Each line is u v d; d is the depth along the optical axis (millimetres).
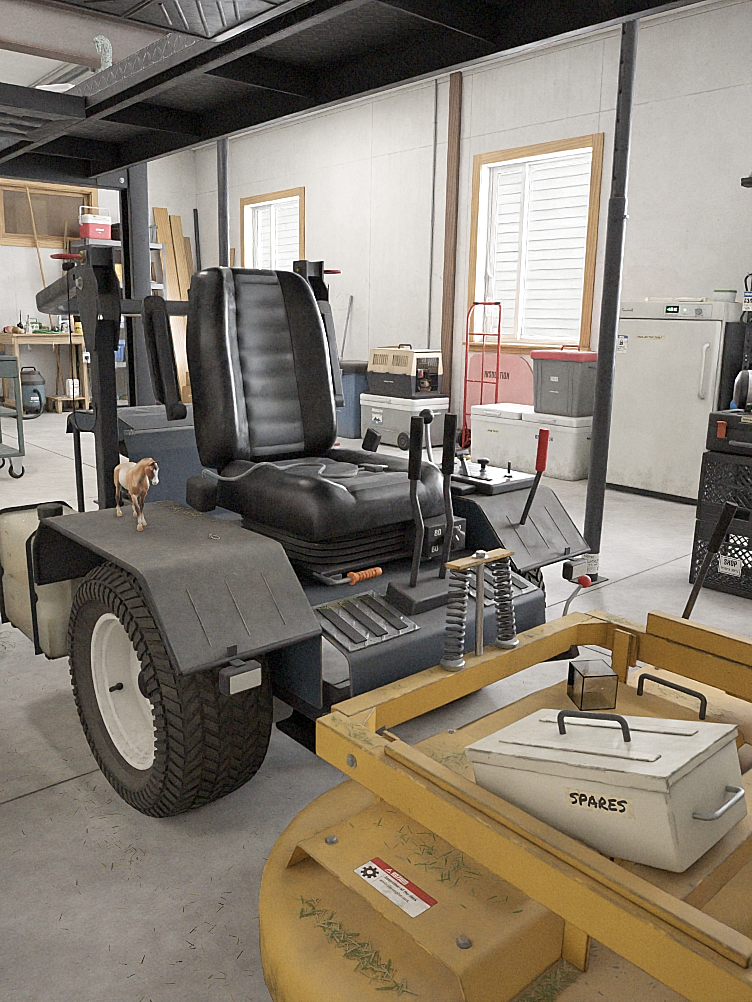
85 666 1798
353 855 1205
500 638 1670
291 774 1873
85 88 2445
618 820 1009
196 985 1264
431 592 1680
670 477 4756
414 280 7128
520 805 1135
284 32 1699
